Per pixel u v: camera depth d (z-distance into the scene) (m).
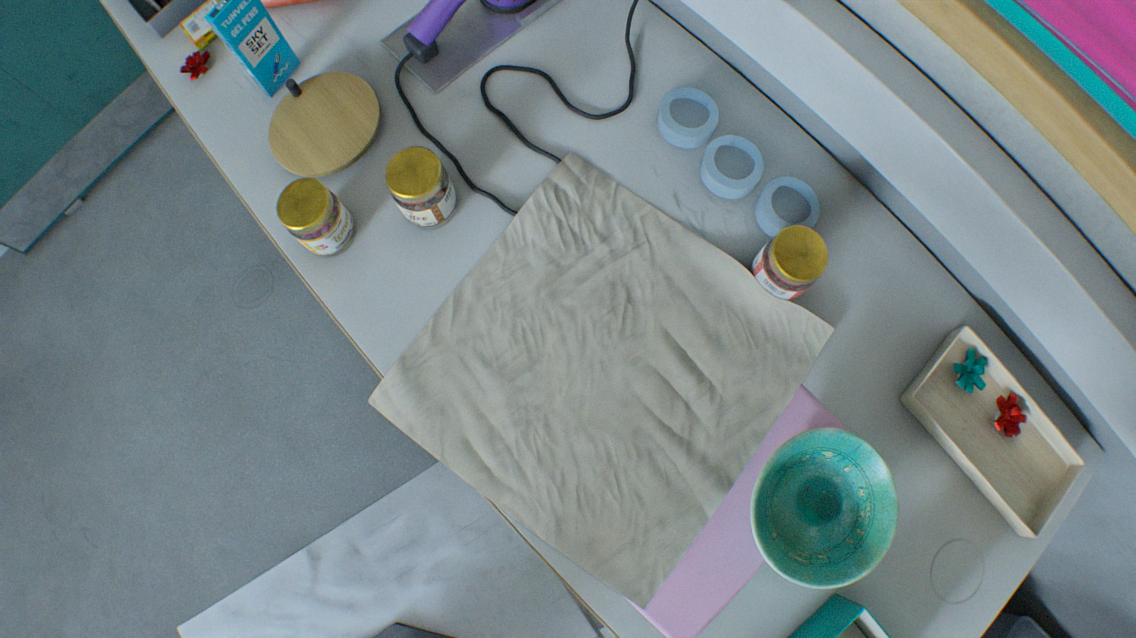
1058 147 0.220
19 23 1.156
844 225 0.682
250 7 0.607
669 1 0.732
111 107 1.537
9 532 1.437
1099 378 0.499
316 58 0.740
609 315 0.656
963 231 0.542
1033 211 0.473
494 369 0.642
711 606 0.587
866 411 0.632
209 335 1.577
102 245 1.645
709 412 0.632
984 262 0.544
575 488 0.615
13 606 1.387
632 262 0.670
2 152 1.345
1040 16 0.201
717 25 0.621
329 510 1.471
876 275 0.668
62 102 1.396
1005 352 0.646
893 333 0.652
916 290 0.663
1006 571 0.587
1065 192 0.461
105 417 1.522
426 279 0.668
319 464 1.498
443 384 0.640
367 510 0.693
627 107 0.711
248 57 0.650
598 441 0.626
